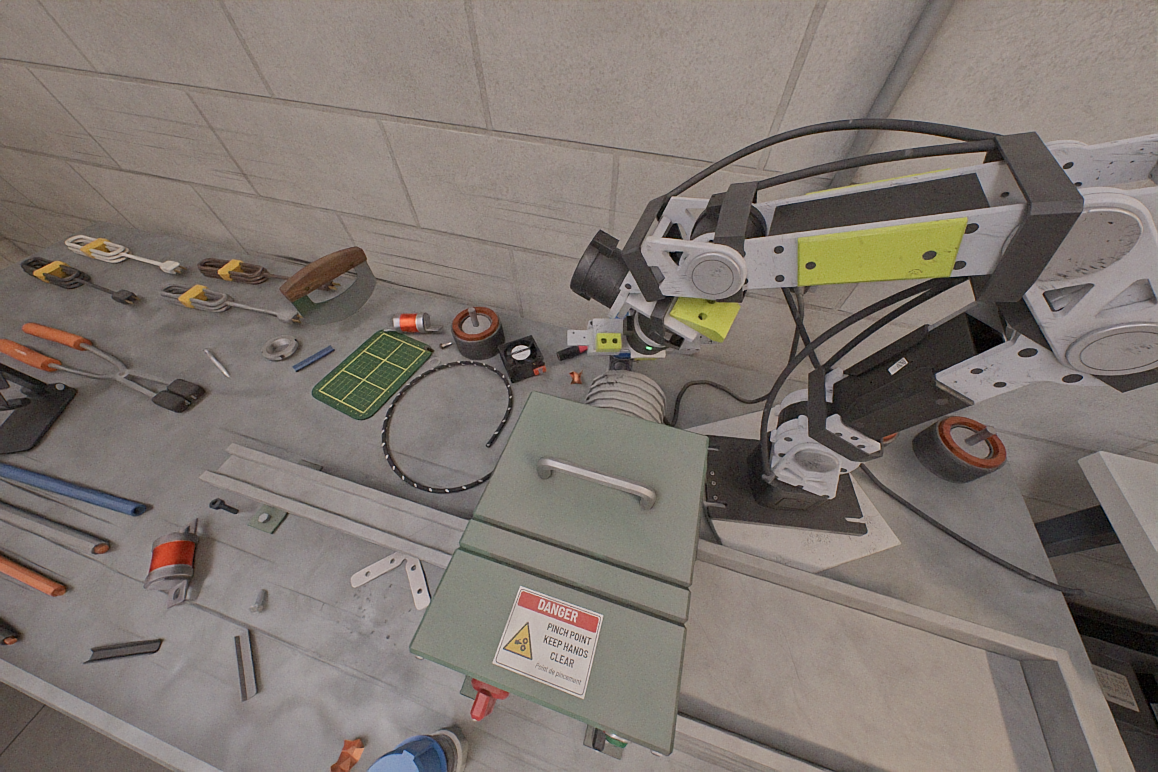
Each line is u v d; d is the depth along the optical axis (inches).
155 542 17.93
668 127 19.57
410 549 15.66
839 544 19.47
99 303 29.85
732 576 16.67
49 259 33.08
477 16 18.27
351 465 22.04
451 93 21.36
